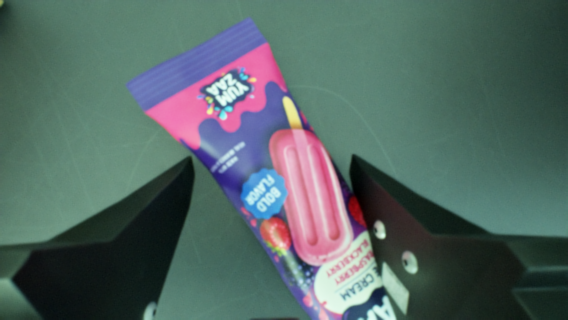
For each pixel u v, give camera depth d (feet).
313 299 0.352
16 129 0.427
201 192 0.443
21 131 0.428
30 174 0.428
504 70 0.475
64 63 0.432
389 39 0.463
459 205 0.468
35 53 0.430
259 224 0.356
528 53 0.478
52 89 0.431
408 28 0.466
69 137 0.432
